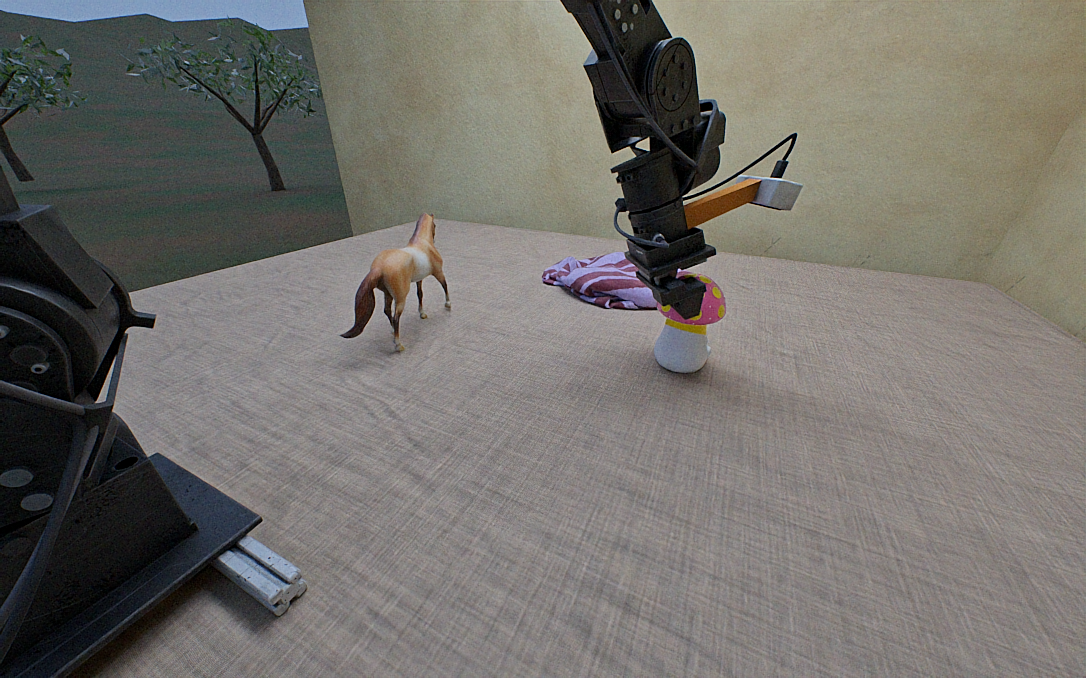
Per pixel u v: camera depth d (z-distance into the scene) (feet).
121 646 0.727
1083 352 1.775
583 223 4.234
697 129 1.247
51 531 0.532
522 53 3.786
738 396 1.447
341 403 1.385
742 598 0.814
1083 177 2.298
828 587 0.836
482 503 1.017
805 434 1.266
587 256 3.094
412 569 0.861
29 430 0.562
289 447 1.190
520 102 3.991
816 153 3.119
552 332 1.899
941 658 0.724
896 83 2.763
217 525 0.856
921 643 0.745
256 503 1.010
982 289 2.507
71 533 0.664
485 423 1.298
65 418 0.578
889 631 0.762
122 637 0.740
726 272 2.766
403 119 4.696
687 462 1.152
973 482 1.096
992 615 0.790
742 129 3.267
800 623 0.773
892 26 2.660
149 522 0.761
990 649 0.737
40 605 0.648
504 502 1.020
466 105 4.264
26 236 0.553
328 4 4.498
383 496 1.033
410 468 1.120
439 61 4.192
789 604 0.804
